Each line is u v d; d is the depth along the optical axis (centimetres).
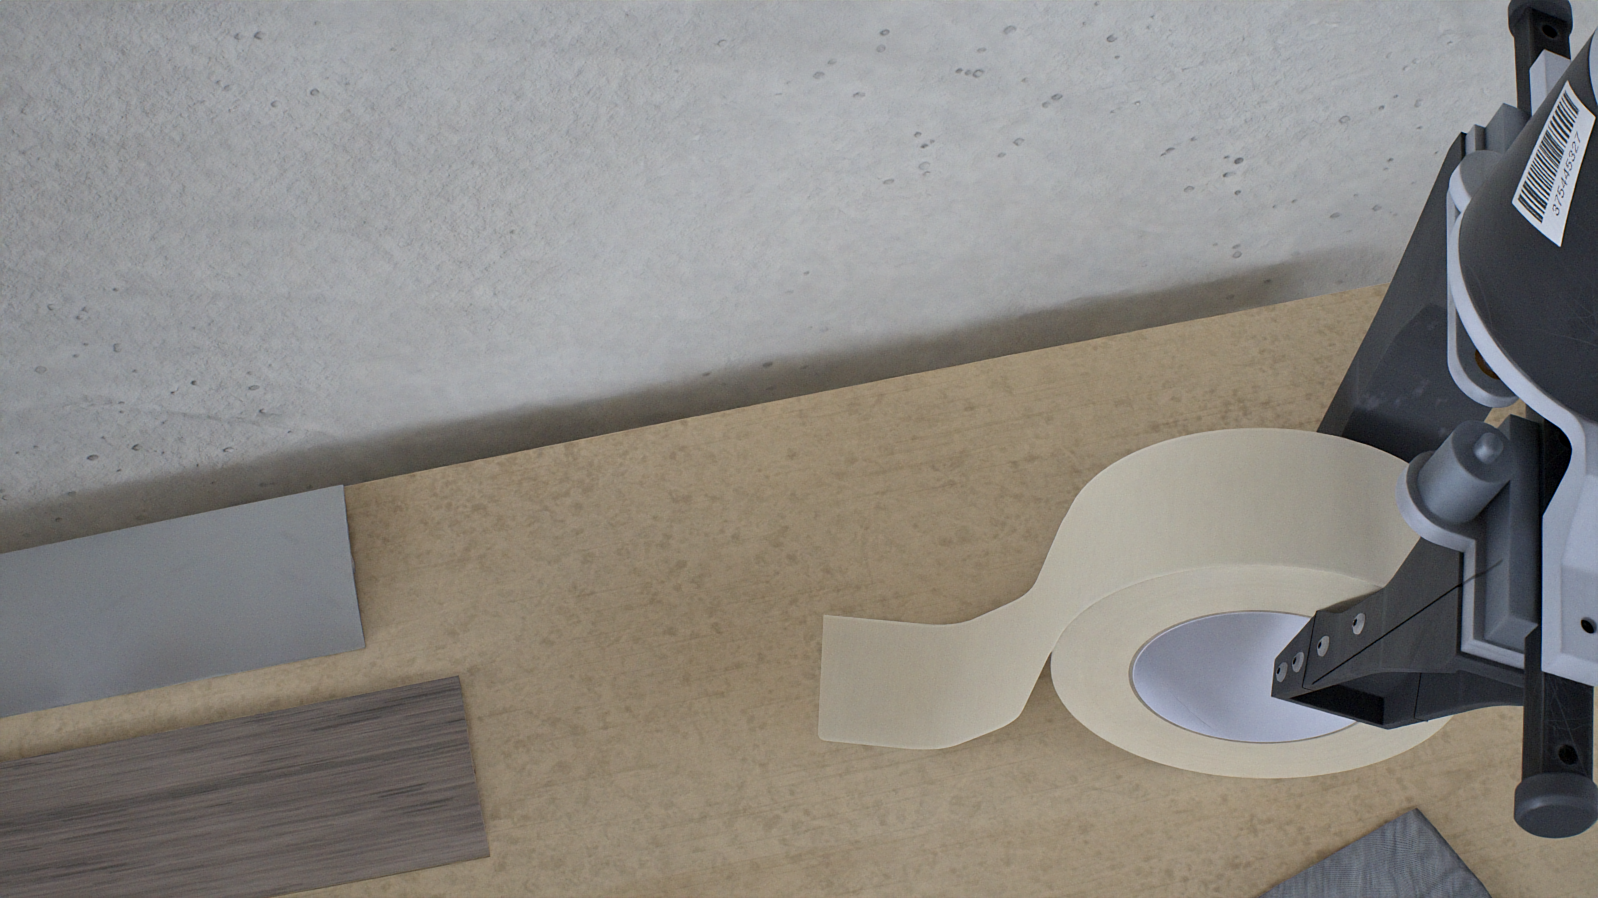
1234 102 52.4
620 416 57.1
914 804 48.0
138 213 47.7
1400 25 51.4
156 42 44.0
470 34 45.8
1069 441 53.3
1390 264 58.8
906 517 52.3
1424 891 45.9
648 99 48.5
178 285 49.8
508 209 50.3
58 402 51.9
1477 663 35.2
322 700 50.0
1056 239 55.1
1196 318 58.9
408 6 44.9
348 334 52.4
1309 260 57.9
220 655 50.6
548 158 49.3
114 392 52.1
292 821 47.7
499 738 49.3
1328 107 53.2
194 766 48.6
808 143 50.6
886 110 50.3
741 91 48.9
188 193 47.6
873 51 48.8
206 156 46.8
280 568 51.5
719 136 49.9
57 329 50.0
